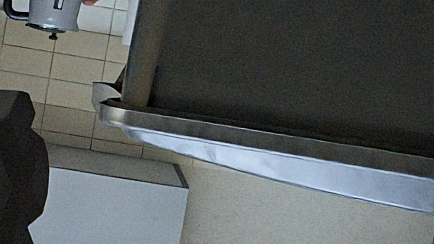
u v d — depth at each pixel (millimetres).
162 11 1044
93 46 2453
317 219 2628
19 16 2201
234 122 972
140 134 1068
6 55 2424
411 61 884
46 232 2188
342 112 921
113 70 2471
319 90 936
